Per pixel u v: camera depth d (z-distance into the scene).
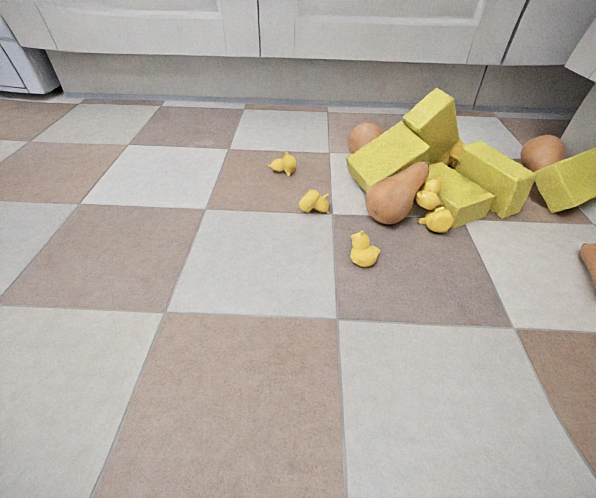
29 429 0.324
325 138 0.758
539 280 0.466
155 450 0.311
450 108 0.568
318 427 0.328
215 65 0.836
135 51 0.762
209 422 0.329
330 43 0.736
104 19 0.725
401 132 0.590
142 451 0.310
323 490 0.291
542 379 0.365
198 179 0.631
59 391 0.348
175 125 0.790
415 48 0.735
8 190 0.597
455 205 0.517
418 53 0.741
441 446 0.317
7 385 0.353
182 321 0.410
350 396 0.349
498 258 0.495
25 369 0.365
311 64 0.825
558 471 0.308
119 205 0.574
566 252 0.506
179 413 0.335
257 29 0.725
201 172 0.649
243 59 0.824
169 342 0.390
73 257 0.484
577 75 0.819
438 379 0.363
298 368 0.369
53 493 0.291
